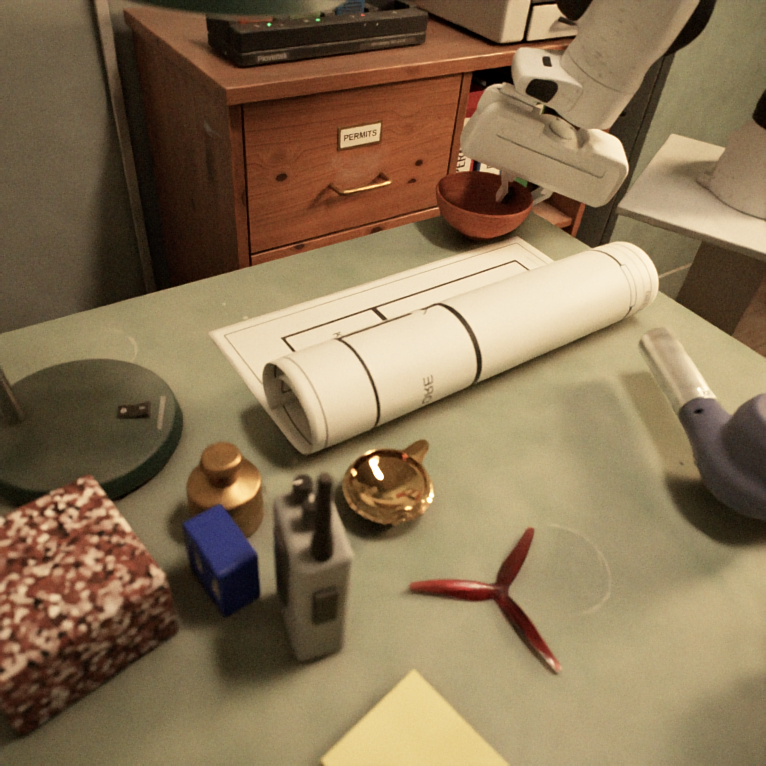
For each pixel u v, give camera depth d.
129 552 0.394
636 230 1.677
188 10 0.296
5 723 0.379
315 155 1.054
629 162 1.503
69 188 1.275
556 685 0.423
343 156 1.086
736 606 0.476
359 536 0.493
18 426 0.511
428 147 1.179
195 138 1.067
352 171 1.114
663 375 0.595
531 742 0.396
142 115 1.272
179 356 0.624
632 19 0.638
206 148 1.042
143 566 0.388
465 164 1.339
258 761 0.376
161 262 1.484
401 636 0.438
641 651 0.445
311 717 0.396
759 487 0.489
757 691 0.431
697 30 0.732
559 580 0.480
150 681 0.403
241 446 0.548
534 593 0.470
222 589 0.411
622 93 0.694
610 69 0.675
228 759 0.375
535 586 0.475
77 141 1.233
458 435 0.579
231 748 0.379
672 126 1.494
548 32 1.166
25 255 1.302
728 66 1.480
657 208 0.918
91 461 0.493
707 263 1.013
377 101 1.060
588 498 0.539
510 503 0.528
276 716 0.394
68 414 0.522
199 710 0.393
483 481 0.543
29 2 1.067
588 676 0.429
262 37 0.935
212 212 1.116
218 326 0.663
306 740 0.386
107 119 1.240
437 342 0.563
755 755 0.401
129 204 1.362
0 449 0.495
